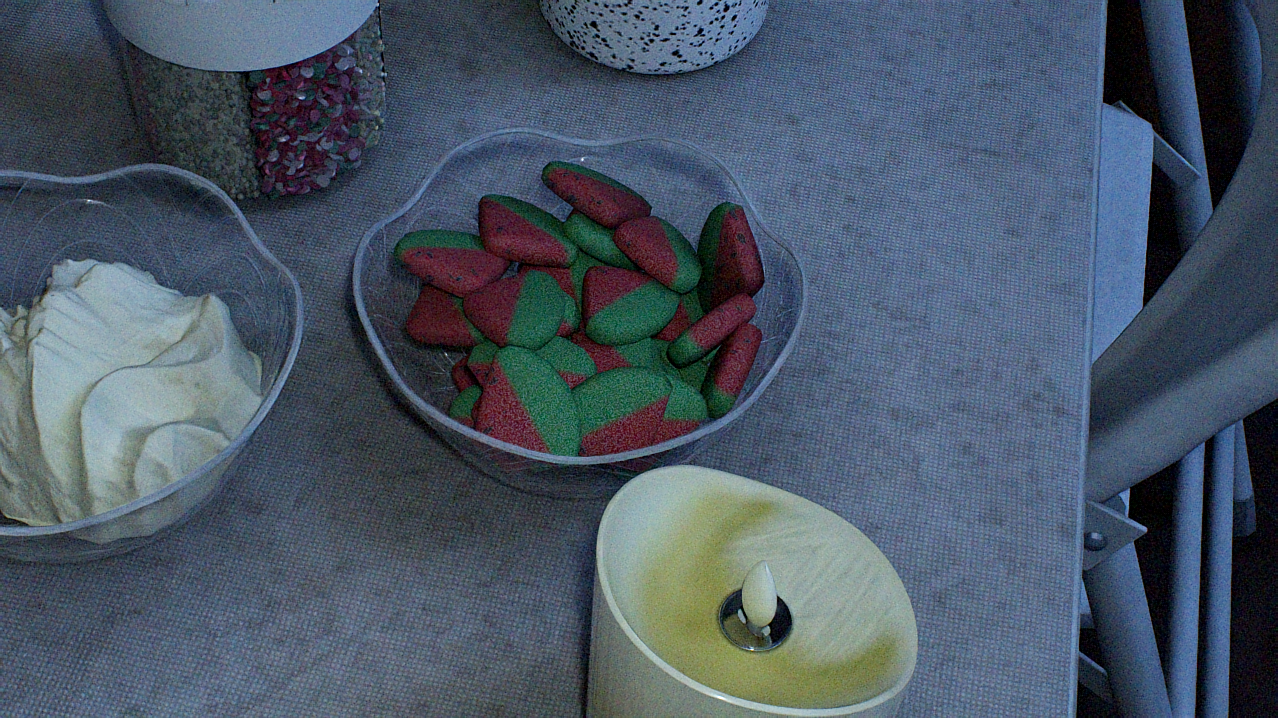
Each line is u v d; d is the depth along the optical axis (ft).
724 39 2.030
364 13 1.767
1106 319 3.243
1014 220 1.935
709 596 1.340
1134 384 2.430
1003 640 1.594
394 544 1.627
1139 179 3.477
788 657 1.310
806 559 1.369
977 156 1.996
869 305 1.844
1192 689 3.232
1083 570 2.521
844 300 1.847
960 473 1.711
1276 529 4.672
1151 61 3.618
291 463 1.680
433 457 1.692
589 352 1.633
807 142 1.997
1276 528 4.674
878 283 1.865
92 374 1.574
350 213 1.892
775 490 1.402
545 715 1.524
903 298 1.853
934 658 1.579
